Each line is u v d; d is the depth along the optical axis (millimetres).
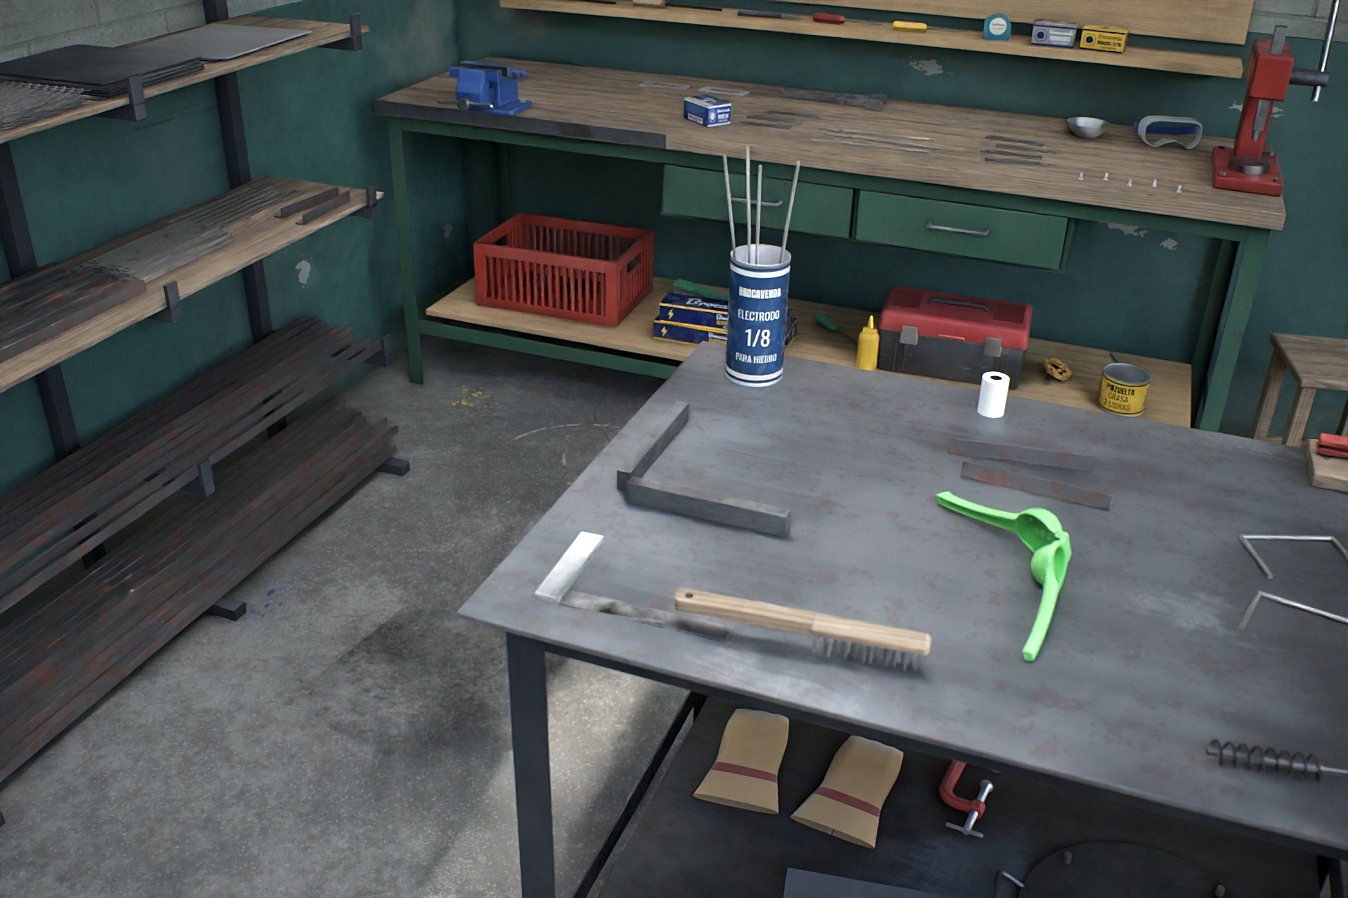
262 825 2203
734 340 1881
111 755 2346
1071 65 3316
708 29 3636
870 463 1698
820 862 1896
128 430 2706
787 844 1927
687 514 1567
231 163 3032
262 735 2409
